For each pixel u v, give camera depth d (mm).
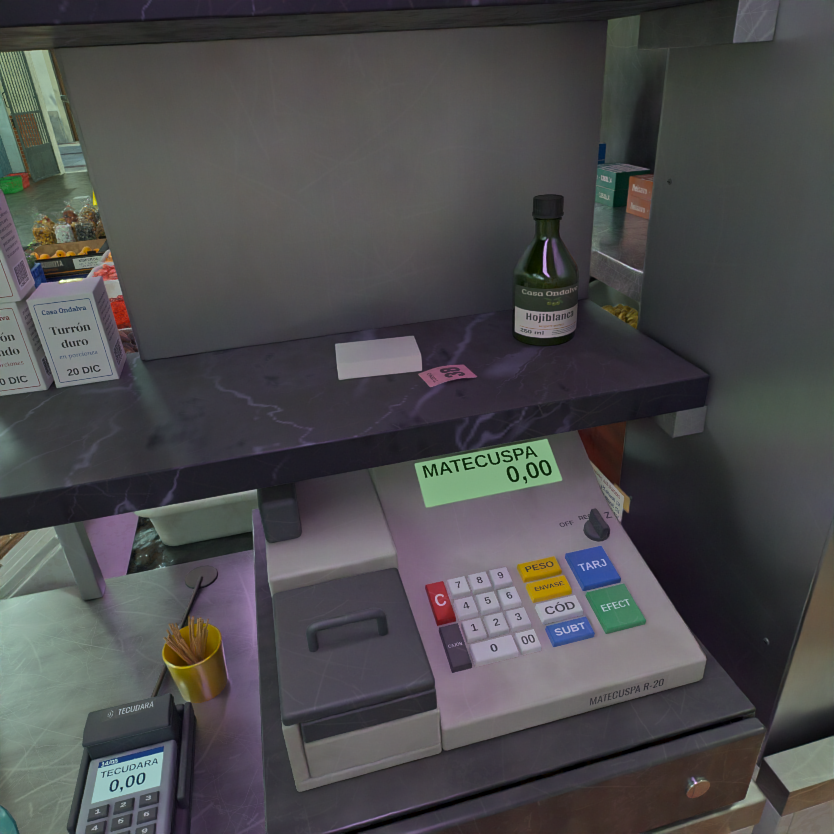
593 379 618
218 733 664
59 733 674
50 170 12202
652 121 1216
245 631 784
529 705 513
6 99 11909
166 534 949
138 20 383
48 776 633
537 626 565
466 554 625
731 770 533
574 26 675
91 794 577
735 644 653
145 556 949
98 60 587
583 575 598
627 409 606
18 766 644
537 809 486
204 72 612
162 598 842
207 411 602
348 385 636
